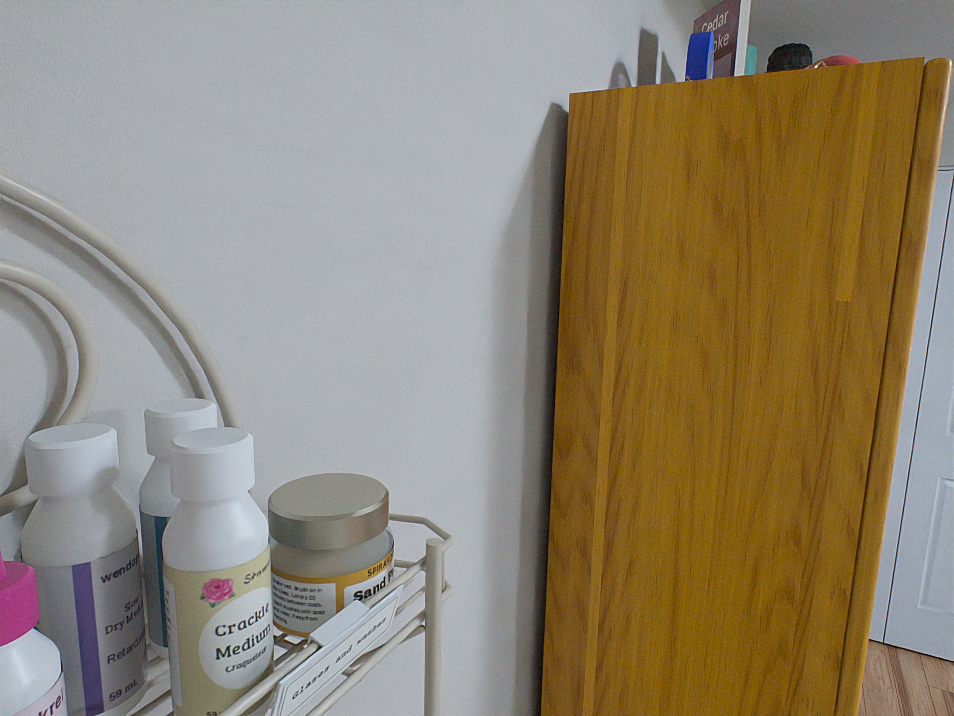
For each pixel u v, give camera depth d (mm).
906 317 519
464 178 493
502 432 607
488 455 584
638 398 637
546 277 668
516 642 700
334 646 218
